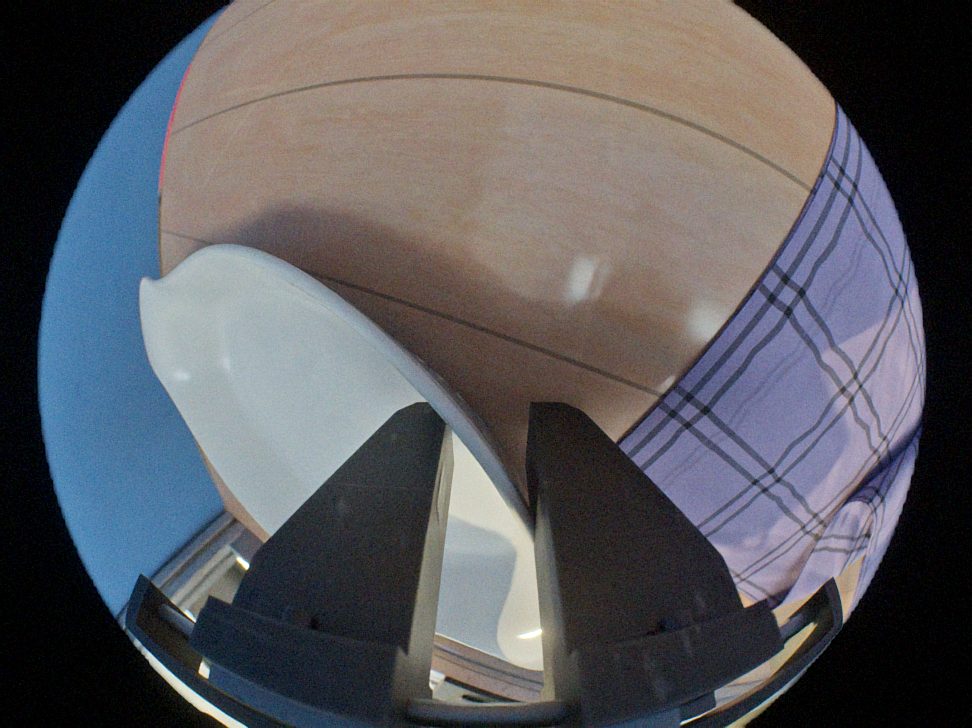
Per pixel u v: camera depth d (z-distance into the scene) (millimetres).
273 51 90
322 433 158
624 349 98
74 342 118
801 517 90
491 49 73
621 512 63
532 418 94
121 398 179
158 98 100
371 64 85
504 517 136
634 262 88
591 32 62
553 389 112
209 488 306
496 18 67
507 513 134
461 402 110
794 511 91
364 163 103
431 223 104
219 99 110
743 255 74
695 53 53
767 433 87
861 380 64
